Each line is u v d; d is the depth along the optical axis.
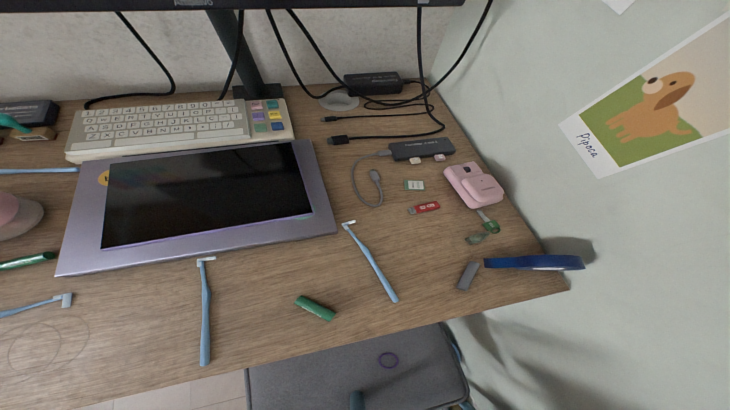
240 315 0.278
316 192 0.339
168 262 0.299
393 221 0.349
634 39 0.205
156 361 0.252
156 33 0.346
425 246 0.334
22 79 0.371
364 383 0.473
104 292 0.279
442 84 0.482
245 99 0.436
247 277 0.298
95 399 0.234
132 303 0.275
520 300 0.309
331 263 0.314
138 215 0.295
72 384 0.238
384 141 0.421
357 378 0.476
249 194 0.319
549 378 0.420
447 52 0.441
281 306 0.285
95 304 0.272
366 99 0.435
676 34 0.183
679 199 0.206
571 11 0.243
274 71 0.440
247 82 0.407
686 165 0.197
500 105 0.359
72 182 0.341
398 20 0.395
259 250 0.315
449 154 0.412
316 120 0.433
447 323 0.829
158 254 0.283
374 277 0.309
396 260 0.322
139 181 0.317
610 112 0.234
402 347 0.501
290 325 0.277
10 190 0.328
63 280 0.281
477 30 0.329
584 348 0.336
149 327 0.266
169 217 0.296
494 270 0.325
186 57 0.386
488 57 0.356
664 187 0.213
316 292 0.295
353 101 0.461
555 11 0.256
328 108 0.447
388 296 0.299
